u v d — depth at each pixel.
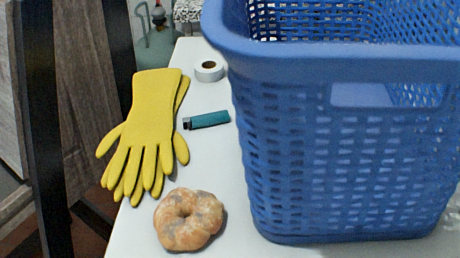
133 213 0.551
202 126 0.677
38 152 0.733
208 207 0.514
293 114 0.372
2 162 0.913
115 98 0.862
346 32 0.928
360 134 0.384
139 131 0.648
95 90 0.809
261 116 0.382
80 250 1.594
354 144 0.392
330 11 0.894
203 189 0.578
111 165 0.611
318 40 0.834
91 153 0.848
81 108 0.792
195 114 0.711
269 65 0.322
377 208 0.451
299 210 0.458
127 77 0.873
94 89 0.806
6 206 0.735
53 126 0.747
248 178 0.460
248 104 0.383
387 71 0.326
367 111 0.363
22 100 0.697
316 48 0.319
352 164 0.409
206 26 0.358
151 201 0.566
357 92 0.725
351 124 0.376
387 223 0.467
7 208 0.738
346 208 0.452
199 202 0.529
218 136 0.663
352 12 0.889
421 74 0.327
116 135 0.651
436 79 0.333
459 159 0.399
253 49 0.322
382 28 0.754
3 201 0.745
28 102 0.686
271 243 0.503
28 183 0.781
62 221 0.829
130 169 0.587
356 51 0.313
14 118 0.705
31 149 0.726
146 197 0.572
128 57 0.858
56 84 0.726
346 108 0.365
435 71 0.321
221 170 0.605
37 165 0.739
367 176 0.417
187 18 0.935
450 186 0.427
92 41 0.767
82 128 0.809
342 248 0.489
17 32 0.646
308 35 0.831
